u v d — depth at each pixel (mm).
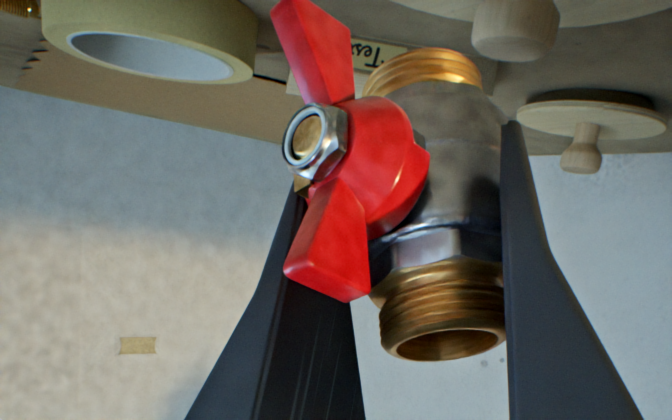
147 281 767
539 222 100
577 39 280
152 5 266
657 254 511
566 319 92
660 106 368
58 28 285
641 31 264
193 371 834
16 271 687
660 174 505
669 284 504
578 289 572
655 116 346
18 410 731
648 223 515
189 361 827
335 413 137
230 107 552
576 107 345
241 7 290
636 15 217
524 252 99
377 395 820
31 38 407
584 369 88
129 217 734
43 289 707
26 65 489
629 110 340
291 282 119
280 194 826
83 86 533
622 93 347
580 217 567
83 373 759
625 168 529
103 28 274
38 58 450
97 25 271
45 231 691
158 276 772
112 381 780
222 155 770
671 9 244
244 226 812
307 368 126
